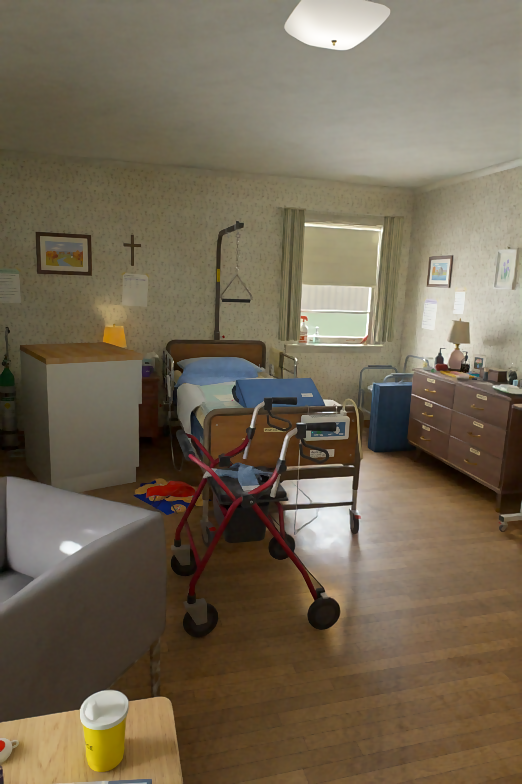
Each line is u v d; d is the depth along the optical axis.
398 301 5.519
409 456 4.785
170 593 2.552
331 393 5.531
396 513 3.562
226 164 4.509
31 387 3.813
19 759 0.897
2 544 1.801
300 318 5.169
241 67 2.459
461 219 4.619
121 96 2.919
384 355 5.603
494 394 3.560
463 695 1.983
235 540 2.299
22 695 1.248
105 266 4.705
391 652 2.201
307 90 2.716
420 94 2.709
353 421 3.135
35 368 3.664
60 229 4.550
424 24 1.992
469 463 3.767
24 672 1.245
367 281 5.388
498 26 1.984
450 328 4.404
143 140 3.832
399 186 5.173
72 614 1.370
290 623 2.363
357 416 3.050
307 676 2.047
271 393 3.242
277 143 3.767
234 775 1.624
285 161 4.311
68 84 2.768
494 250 4.228
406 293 5.501
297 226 4.995
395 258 5.332
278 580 2.701
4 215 4.418
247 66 2.445
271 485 2.189
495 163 4.095
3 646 1.183
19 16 2.056
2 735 0.942
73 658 1.392
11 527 1.809
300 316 5.164
